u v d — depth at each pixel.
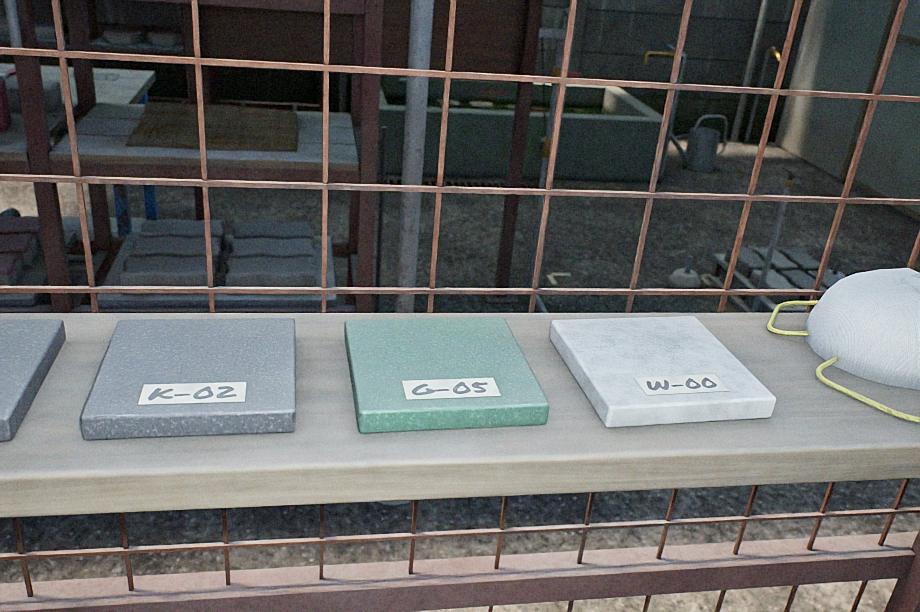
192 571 2.033
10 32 1.680
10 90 2.101
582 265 3.992
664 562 0.734
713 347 0.500
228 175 1.927
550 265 3.959
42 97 1.805
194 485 0.382
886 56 0.553
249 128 2.133
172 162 1.893
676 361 0.480
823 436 0.447
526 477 0.413
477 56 3.142
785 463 0.438
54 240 1.930
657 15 6.062
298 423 0.418
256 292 0.554
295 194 4.562
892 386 0.504
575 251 4.148
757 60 6.346
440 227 4.292
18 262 2.097
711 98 6.430
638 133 5.174
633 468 0.422
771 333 0.556
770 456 0.434
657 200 5.008
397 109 4.862
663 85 0.534
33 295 2.031
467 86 5.856
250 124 2.160
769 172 5.794
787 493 2.513
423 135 1.894
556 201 4.830
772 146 6.492
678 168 5.690
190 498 0.385
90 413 0.387
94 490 0.375
